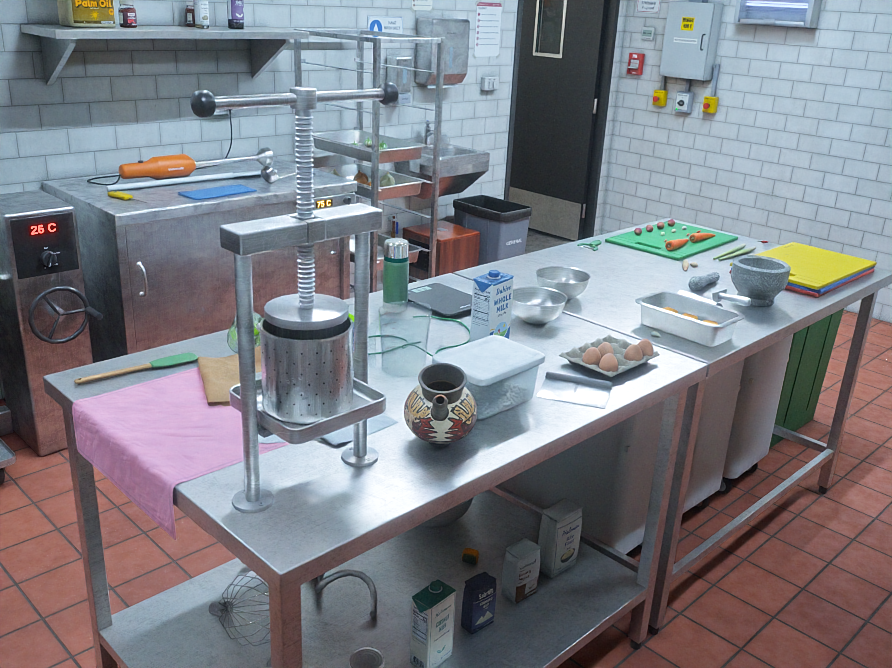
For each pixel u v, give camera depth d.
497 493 2.818
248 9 3.899
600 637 2.455
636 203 6.157
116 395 1.783
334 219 1.348
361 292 1.462
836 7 4.903
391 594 2.249
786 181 5.342
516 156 6.616
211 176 3.629
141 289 3.246
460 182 4.789
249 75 4.001
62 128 3.481
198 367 1.931
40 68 3.356
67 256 3.052
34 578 2.572
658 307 2.272
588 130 6.087
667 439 2.162
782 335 2.380
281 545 1.336
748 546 2.906
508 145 5.406
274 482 1.504
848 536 2.991
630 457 2.499
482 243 5.009
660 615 2.442
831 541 2.957
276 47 3.823
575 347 2.079
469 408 1.620
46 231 2.974
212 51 3.837
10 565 2.623
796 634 2.508
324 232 1.342
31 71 3.336
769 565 2.812
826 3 4.936
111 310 3.304
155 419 1.694
